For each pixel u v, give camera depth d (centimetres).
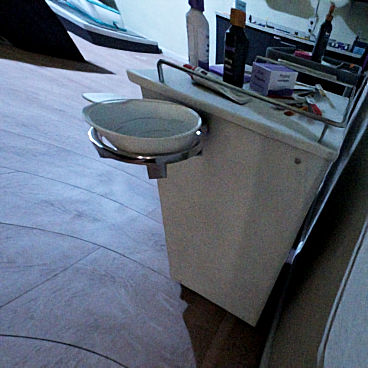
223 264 61.6
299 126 35.0
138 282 87.2
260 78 44.1
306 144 31.3
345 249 32.3
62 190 116.2
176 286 88.3
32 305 82.6
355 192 41.0
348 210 40.5
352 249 29.2
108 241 98.0
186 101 35.7
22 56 225.2
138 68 300.2
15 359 75.6
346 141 103.6
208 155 41.4
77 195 114.8
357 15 271.3
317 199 129.5
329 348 24.8
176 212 56.7
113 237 99.7
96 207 110.7
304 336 36.3
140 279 88.1
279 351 54.5
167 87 35.9
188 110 34.1
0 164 125.1
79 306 81.6
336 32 285.3
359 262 25.0
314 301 38.1
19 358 75.7
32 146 138.1
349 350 20.4
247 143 36.3
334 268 34.0
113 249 95.6
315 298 38.3
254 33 271.6
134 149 26.1
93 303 82.0
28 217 104.1
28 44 236.6
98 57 286.6
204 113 36.6
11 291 85.5
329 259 39.6
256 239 49.6
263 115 35.3
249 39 277.4
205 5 332.1
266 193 40.8
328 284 33.8
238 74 40.1
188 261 69.3
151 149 26.4
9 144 136.7
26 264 90.8
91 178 125.1
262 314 86.9
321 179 34.4
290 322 53.4
